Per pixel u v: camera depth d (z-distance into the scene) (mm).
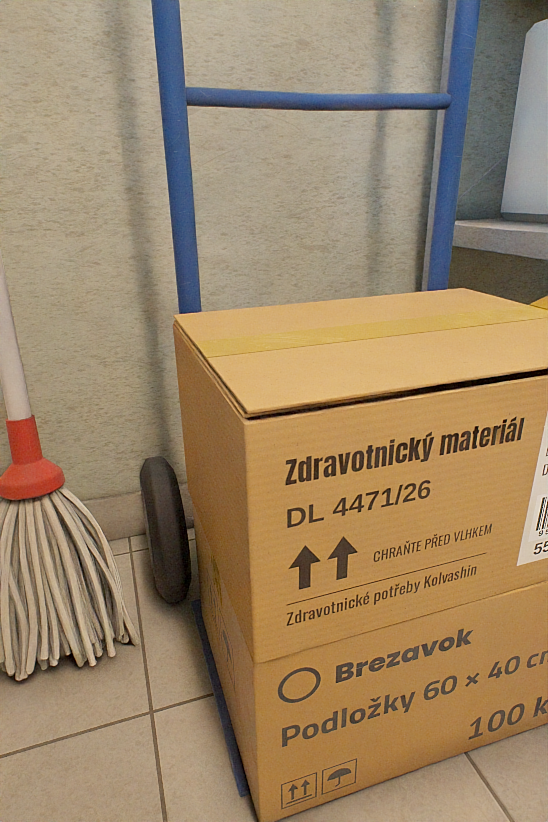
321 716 459
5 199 684
